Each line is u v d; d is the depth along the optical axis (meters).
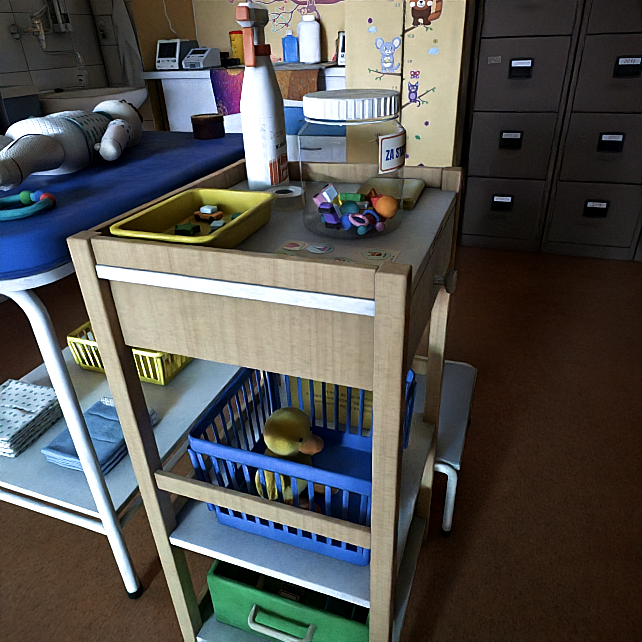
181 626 0.895
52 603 1.063
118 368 0.621
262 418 1.008
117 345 0.609
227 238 0.559
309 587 0.708
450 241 0.772
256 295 0.501
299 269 0.472
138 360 1.459
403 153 0.577
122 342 0.616
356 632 0.786
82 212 0.740
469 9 2.053
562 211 2.474
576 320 1.998
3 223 0.702
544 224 2.574
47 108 2.341
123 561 1.009
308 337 0.518
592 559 1.105
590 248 2.513
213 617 0.934
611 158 2.301
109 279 0.577
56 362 0.781
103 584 1.096
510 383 1.661
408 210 0.686
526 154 2.412
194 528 0.787
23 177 0.829
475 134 2.447
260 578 0.960
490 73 2.309
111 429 1.146
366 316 0.482
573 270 2.404
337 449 0.921
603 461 1.351
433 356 0.905
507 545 1.143
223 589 0.864
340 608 0.895
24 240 0.663
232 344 0.559
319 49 2.982
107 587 1.090
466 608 1.022
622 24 2.069
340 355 0.515
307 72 2.508
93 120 1.011
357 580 0.702
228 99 2.760
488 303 2.148
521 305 2.122
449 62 2.063
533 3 2.135
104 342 0.607
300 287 0.481
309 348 0.524
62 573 1.123
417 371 0.945
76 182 0.895
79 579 1.109
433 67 2.091
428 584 1.069
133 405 0.652
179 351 0.593
